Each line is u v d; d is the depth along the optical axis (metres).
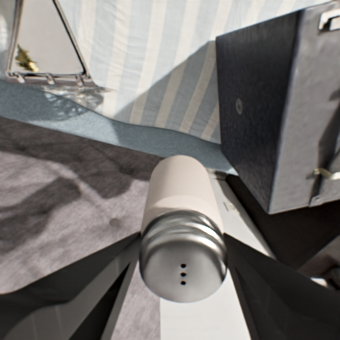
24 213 0.365
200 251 0.065
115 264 0.070
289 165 0.132
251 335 0.064
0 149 0.463
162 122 0.237
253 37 0.121
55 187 0.434
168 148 0.261
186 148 0.264
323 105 0.108
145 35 0.187
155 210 0.089
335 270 0.690
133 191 0.517
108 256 0.070
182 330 0.450
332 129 0.118
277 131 0.119
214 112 0.239
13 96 0.203
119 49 0.191
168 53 0.198
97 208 0.439
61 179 0.466
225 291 0.581
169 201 0.088
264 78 0.120
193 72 0.211
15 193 0.387
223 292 0.575
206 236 0.067
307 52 0.091
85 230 0.388
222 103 0.214
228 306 0.542
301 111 0.109
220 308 0.529
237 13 0.186
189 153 0.269
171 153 0.266
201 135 0.254
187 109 0.232
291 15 0.086
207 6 0.180
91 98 0.212
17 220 0.348
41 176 0.444
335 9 0.082
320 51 0.091
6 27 0.171
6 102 0.205
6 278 0.280
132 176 0.574
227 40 0.161
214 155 0.276
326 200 0.160
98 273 0.059
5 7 0.164
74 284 0.053
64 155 0.530
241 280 0.075
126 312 0.302
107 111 0.221
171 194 0.090
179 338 0.434
